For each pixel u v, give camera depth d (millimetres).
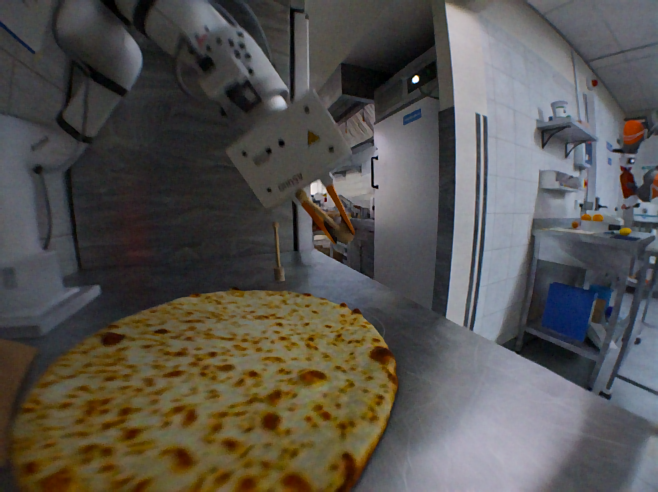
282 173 278
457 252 1094
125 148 537
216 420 129
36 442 81
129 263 586
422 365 192
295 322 266
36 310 221
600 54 1314
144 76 518
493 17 986
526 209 1281
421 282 1427
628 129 934
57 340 202
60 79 417
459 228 1075
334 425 129
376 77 1738
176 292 379
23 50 271
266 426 125
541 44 1183
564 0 944
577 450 89
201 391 155
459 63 939
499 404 139
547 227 1395
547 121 1152
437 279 1182
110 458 89
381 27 1210
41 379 133
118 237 566
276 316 281
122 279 447
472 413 135
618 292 880
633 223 2134
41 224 407
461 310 1179
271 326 253
